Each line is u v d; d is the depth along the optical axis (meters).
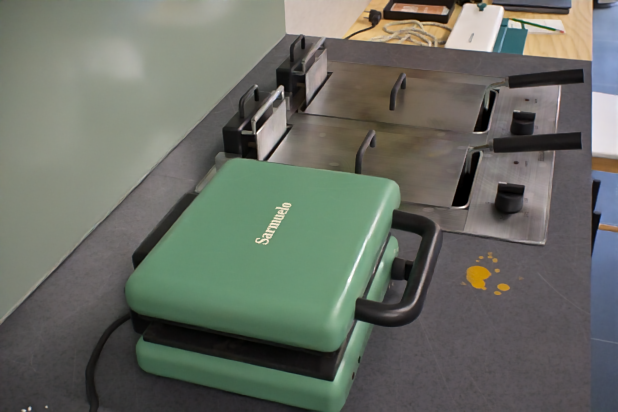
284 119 1.155
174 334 0.704
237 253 0.693
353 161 1.087
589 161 1.084
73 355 0.769
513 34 1.912
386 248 0.825
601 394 1.896
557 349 0.760
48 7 0.813
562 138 0.971
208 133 1.187
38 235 0.856
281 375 0.668
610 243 2.443
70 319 0.816
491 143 1.008
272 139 1.115
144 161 1.068
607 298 2.210
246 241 0.709
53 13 0.822
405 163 1.079
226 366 0.682
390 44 1.501
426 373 0.736
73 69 0.873
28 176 0.823
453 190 1.013
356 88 1.307
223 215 0.748
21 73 0.786
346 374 0.672
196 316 0.652
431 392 0.715
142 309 0.669
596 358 2.003
